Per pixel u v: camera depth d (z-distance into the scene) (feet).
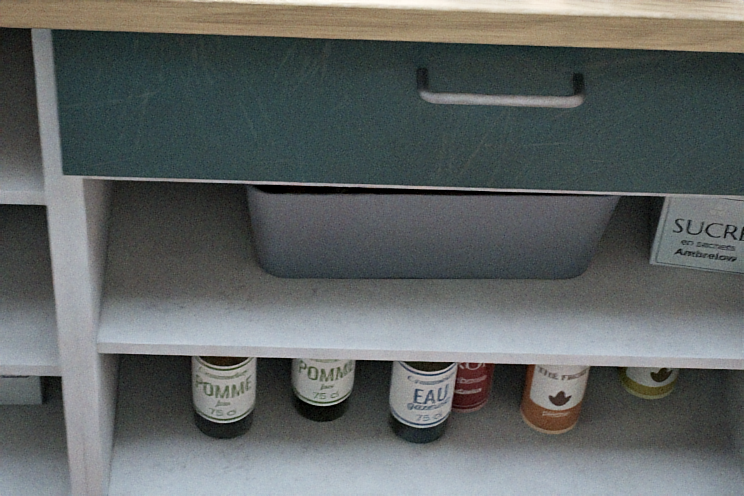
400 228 6.529
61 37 5.304
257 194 6.369
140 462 7.282
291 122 5.550
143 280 6.704
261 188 7.045
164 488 7.201
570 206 6.474
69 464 7.255
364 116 5.538
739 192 5.790
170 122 5.542
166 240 6.853
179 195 7.024
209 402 7.216
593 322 6.688
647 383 7.576
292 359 7.348
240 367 7.082
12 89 6.306
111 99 5.473
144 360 7.653
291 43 5.334
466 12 5.182
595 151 5.655
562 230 6.580
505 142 5.623
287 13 5.173
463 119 5.553
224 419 7.273
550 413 7.391
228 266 6.778
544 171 5.711
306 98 5.484
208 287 6.699
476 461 7.384
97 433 6.688
